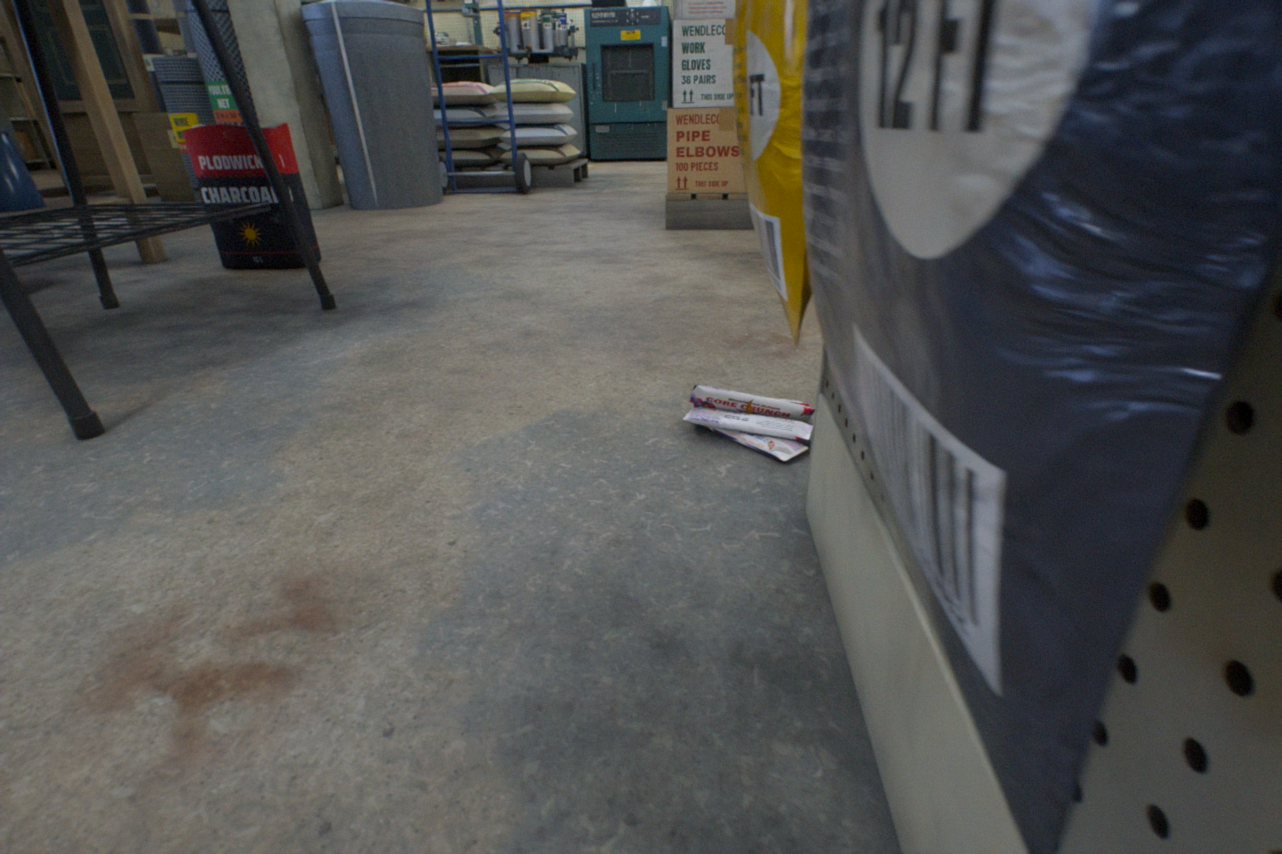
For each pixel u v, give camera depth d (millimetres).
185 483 692
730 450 734
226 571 554
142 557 575
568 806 359
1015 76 71
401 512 632
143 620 501
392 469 710
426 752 391
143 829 352
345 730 407
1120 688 172
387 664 455
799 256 294
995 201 77
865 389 149
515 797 364
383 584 534
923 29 89
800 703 418
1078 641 83
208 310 1338
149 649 473
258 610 509
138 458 747
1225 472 140
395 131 2687
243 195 1613
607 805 359
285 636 482
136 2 2997
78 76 1605
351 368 1004
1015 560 88
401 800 364
